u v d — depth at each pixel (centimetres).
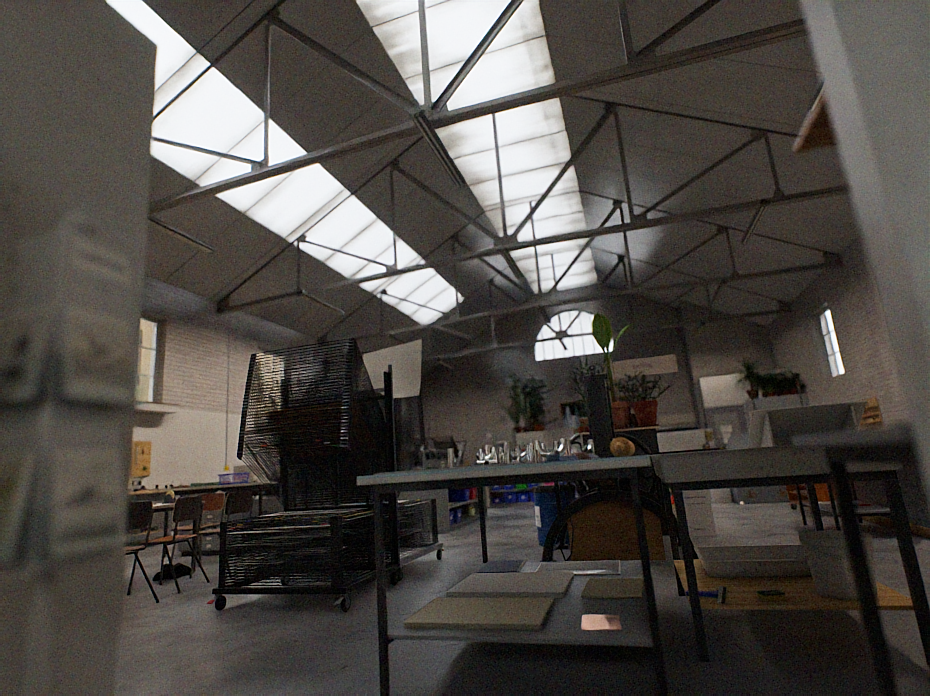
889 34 77.9
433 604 247.5
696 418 1845.2
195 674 253.1
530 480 204.5
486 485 209.5
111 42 131.1
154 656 285.4
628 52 532.1
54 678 99.5
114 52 131.5
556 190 1330.7
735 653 230.0
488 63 897.0
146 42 141.8
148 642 312.8
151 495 854.8
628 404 635.5
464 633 207.8
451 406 2150.0
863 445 104.9
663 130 959.5
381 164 1060.5
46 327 78.1
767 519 645.2
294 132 888.2
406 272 1010.0
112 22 132.2
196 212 915.6
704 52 504.8
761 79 753.6
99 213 121.6
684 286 1207.3
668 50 772.0
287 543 375.8
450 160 636.2
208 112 780.8
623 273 1820.7
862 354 1084.5
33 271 82.7
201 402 1058.4
